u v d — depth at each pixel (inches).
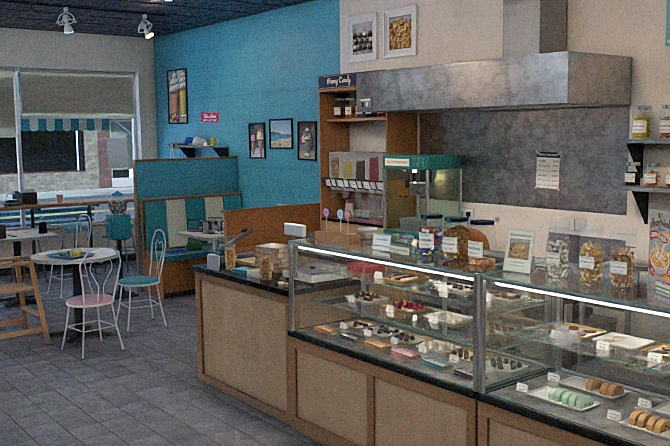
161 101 439.44
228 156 379.59
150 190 353.11
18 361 248.56
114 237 339.73
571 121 230.53
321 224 306.26
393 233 268.13
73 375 233.43
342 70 312.02
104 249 286.61
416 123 280.72
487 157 256.69
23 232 339.61
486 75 217.05
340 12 310.23
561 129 233.46
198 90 405.21
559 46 227.07
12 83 399.48
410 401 155.71
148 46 439.88
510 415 135.03
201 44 399.09
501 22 248.05
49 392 218.27
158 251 348.17
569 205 233.30
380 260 158.98
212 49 390.81
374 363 161.99
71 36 412.76
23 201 396.56
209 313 221.32
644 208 213.21
